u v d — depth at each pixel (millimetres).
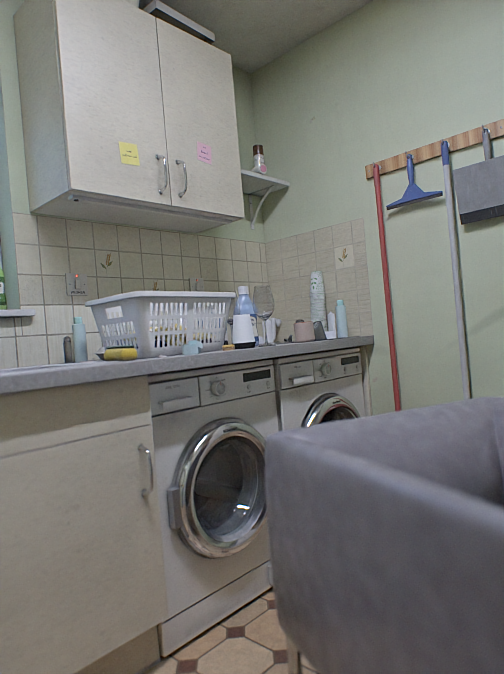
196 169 1954
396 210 2178
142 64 1796
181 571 1514
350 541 773
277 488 1021
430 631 618
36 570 1156
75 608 1218
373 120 2231
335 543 815
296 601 972
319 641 895
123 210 1860
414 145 2106
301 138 2510
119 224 2053
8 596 1108
